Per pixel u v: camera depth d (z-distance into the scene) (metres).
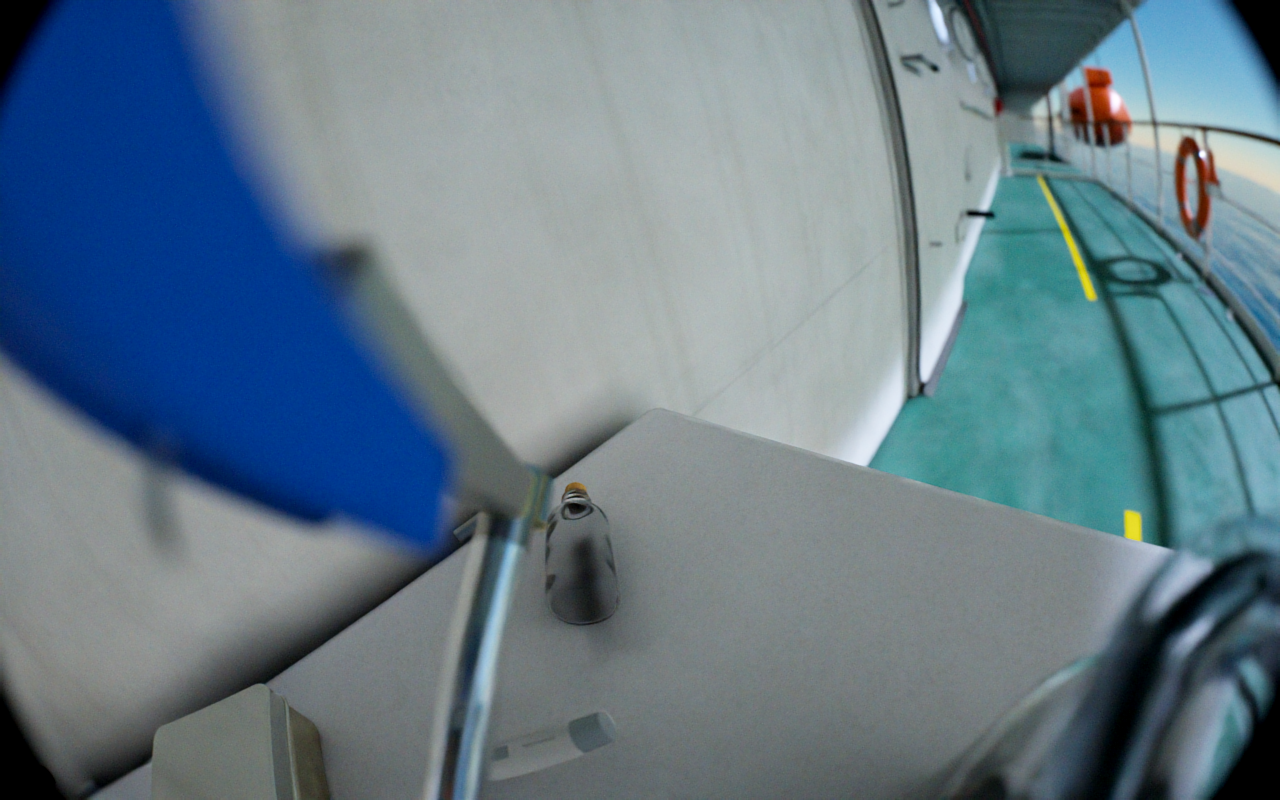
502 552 0.115
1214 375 0.621
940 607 0.167
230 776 0.087
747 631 0.196
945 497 0.224
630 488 0.321
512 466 0.109
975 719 0.112
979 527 0.195
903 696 0.137
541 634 0.223
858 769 0.117
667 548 0.261
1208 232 0.889
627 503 0.307
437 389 0.063
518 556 0.118
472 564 0.112
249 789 0.085
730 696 0.167
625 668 0.194
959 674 0.133
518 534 0.121
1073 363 1.078
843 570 0.209
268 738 0.116
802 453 0.303
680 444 0.353
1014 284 1.722
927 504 0.225
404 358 0.052
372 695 0.193
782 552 0.233
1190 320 0.898
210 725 0.112
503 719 0.176
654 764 0.145
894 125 0.884
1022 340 1.304
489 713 0.088
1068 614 0.125
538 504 0.136
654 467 0.335
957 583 0.174
